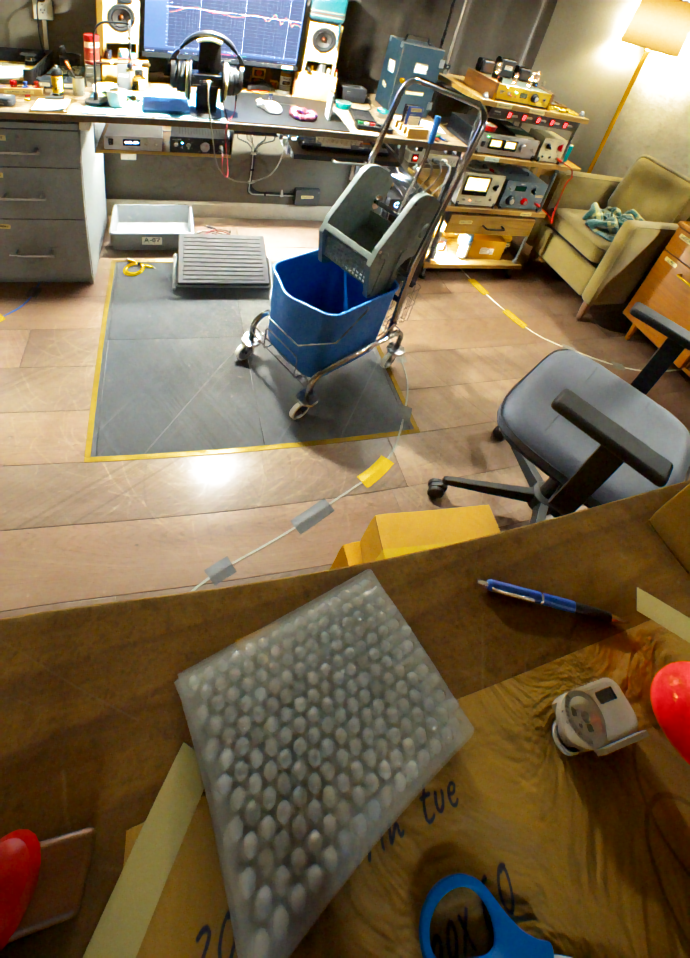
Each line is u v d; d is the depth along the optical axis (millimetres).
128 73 1663
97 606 326
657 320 1207
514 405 1128
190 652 314
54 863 223
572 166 2486
